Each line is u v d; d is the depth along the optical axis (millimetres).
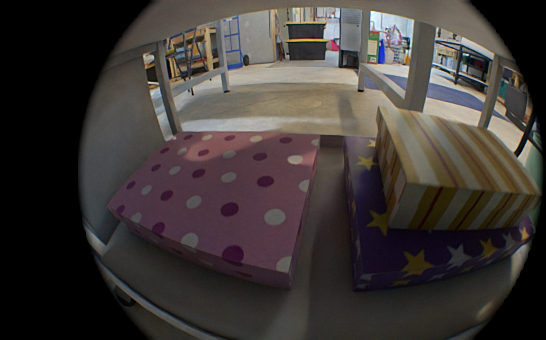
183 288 173
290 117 916
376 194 211
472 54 2545
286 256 154
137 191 208
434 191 132
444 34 2795
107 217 214
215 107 1109
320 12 5167
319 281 197
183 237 160
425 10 153
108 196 222
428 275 149
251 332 146
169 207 190
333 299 180
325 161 378
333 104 1070
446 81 2570
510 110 1275
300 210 194
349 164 255
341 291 187
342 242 239
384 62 3285
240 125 861
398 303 168
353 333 147
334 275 203
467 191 126
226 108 1073
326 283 195
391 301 171
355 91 1324
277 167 251
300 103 1082
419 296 170
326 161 378
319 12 5170
